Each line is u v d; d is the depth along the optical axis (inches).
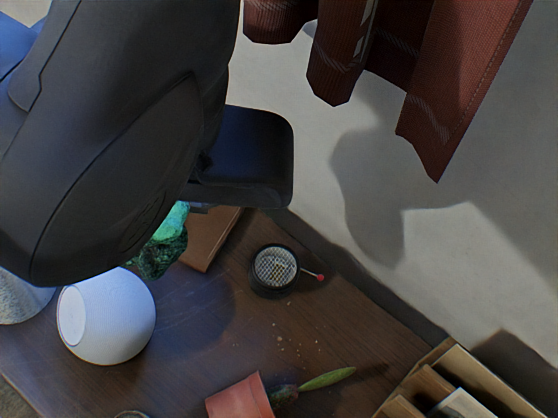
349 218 30.64
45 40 10.52
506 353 29.02
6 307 26.80
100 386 26.59
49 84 10.34
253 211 32.41
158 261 21.28
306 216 33.32
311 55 18.34
